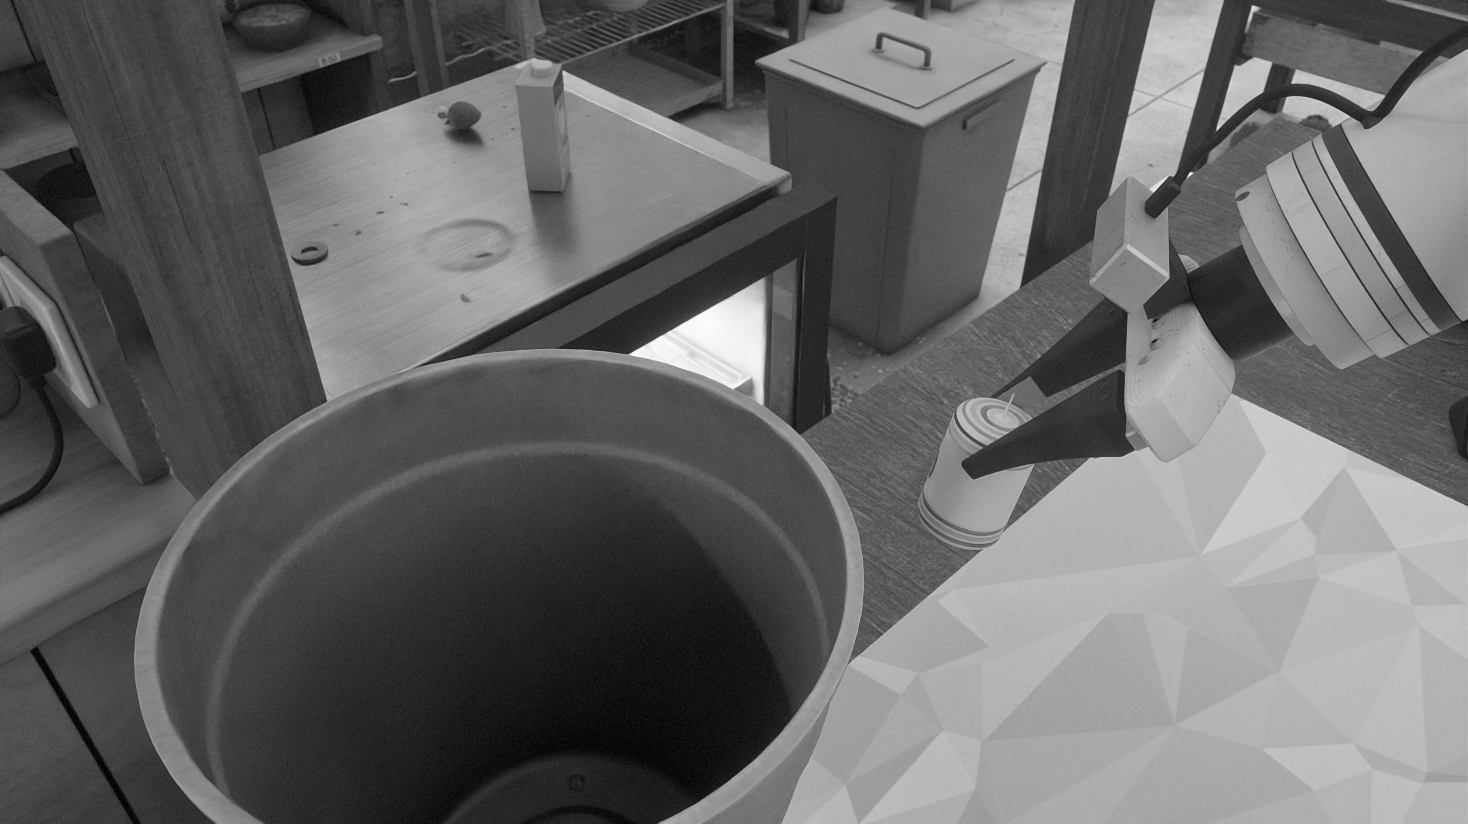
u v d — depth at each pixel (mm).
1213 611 841
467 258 1135
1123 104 1441
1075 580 863
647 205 1218
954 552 886
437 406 603
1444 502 930
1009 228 2899
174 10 573
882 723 765
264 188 651
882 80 2227
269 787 535
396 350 1018
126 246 658
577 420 624
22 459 845
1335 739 757
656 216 1200
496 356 601
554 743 732
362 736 631
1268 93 500
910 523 910
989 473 594
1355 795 725
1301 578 866
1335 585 861
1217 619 835
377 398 582
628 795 718
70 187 2483
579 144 1325
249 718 533
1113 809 717
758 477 583
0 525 793
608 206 1216
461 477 629
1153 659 807
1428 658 809
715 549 629
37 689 800
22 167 2510
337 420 571
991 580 863
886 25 2443
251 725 534
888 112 2129
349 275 1111
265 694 552
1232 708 775
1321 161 487
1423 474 957
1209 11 4050
